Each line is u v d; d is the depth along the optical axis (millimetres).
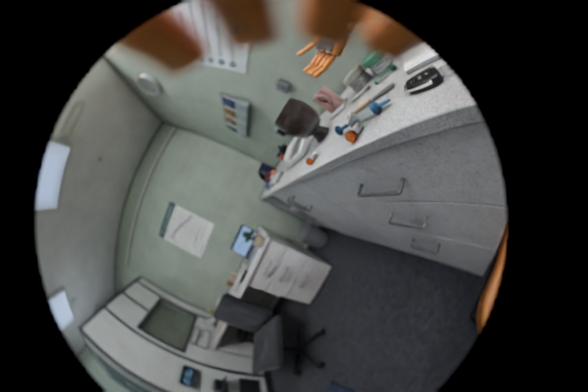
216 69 477
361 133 201
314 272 1323
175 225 1678
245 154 1753
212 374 877
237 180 1772
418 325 369
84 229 737
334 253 1429
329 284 1274
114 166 1005
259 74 480
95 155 630
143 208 1561
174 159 1585
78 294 531
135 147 1229
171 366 714
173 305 1566
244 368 1131
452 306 228
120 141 915
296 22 148
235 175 1761
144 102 902
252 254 1399
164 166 1567
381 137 148
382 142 155
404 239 478
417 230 330
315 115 353
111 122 627
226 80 567
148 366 542
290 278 1285
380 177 250
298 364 959
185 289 1776
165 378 540
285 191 841
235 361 1193
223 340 1414
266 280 1247
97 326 429
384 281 755
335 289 1167
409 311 474
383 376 328
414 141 116
